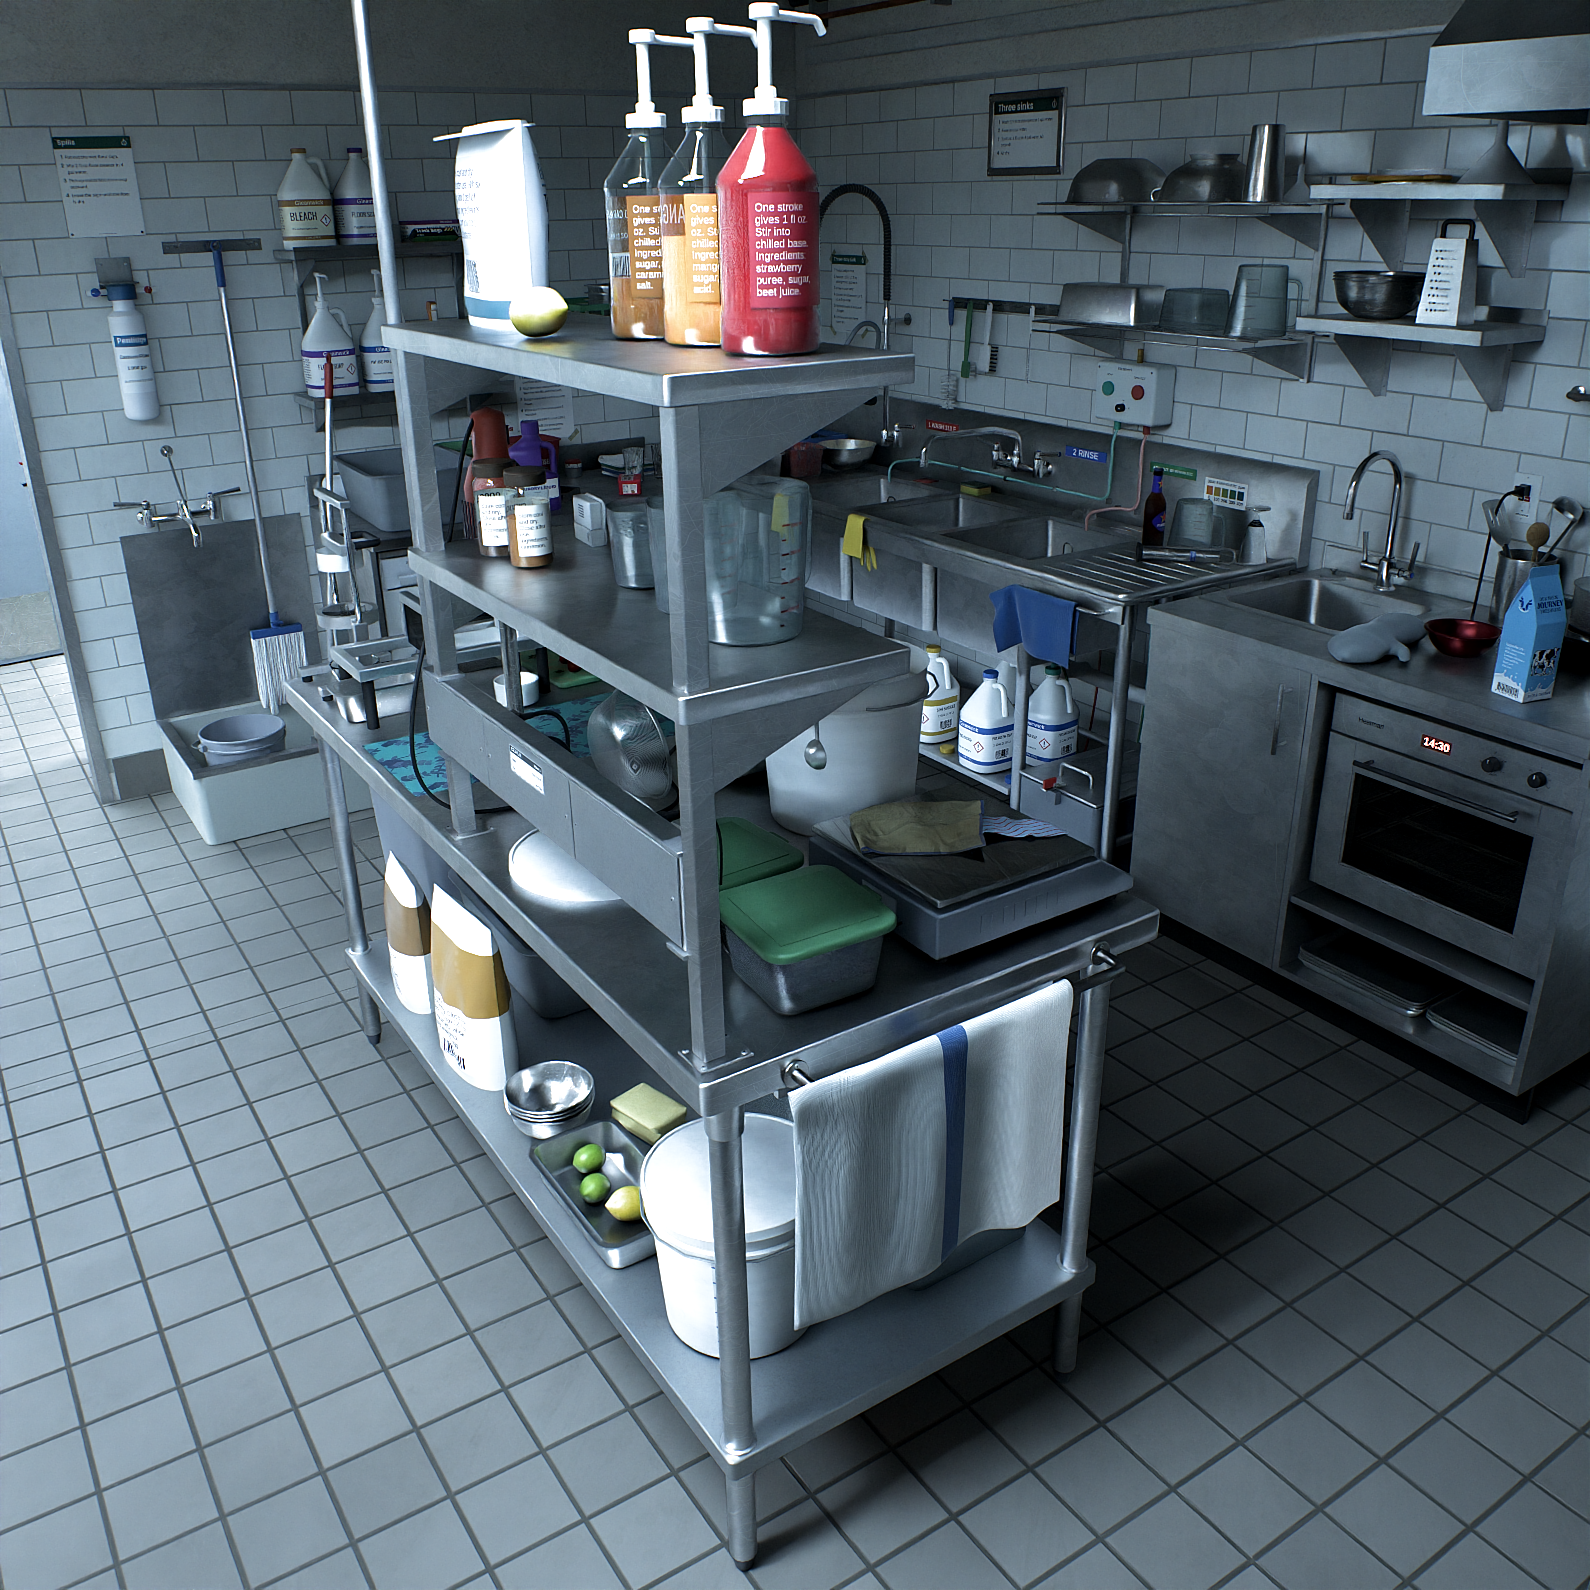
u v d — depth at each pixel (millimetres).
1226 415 3923
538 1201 2392
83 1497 2126
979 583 4033
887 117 4823
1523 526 3273
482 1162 2886
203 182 4225
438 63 4491
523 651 3093
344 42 4317
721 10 4957
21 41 3851
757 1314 2011
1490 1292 2492
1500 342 3031
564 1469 2175
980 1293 2176
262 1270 2594
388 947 3219
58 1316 2485
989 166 4449
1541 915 2783
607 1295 2183
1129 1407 2274
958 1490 2130
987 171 4462
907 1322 2122
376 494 4237
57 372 4173
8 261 4008
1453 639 2972
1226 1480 2135
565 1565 2017
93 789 4778
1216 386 3928
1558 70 2408
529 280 1783
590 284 4842
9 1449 2208
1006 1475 2154
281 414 4577
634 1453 2203
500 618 1803
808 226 1396
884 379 1436
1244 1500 2101
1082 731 4574
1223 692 3288
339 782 3032
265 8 4164
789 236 1386
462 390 2007
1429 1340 2390
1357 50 3333
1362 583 3577
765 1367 2043
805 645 1589
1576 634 2936
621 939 1908
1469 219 3055
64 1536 2059
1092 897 1946
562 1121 2493
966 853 1911
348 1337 2437
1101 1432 2227
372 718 2673
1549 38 2407
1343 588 3568
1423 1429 2216
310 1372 2362
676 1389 2006
